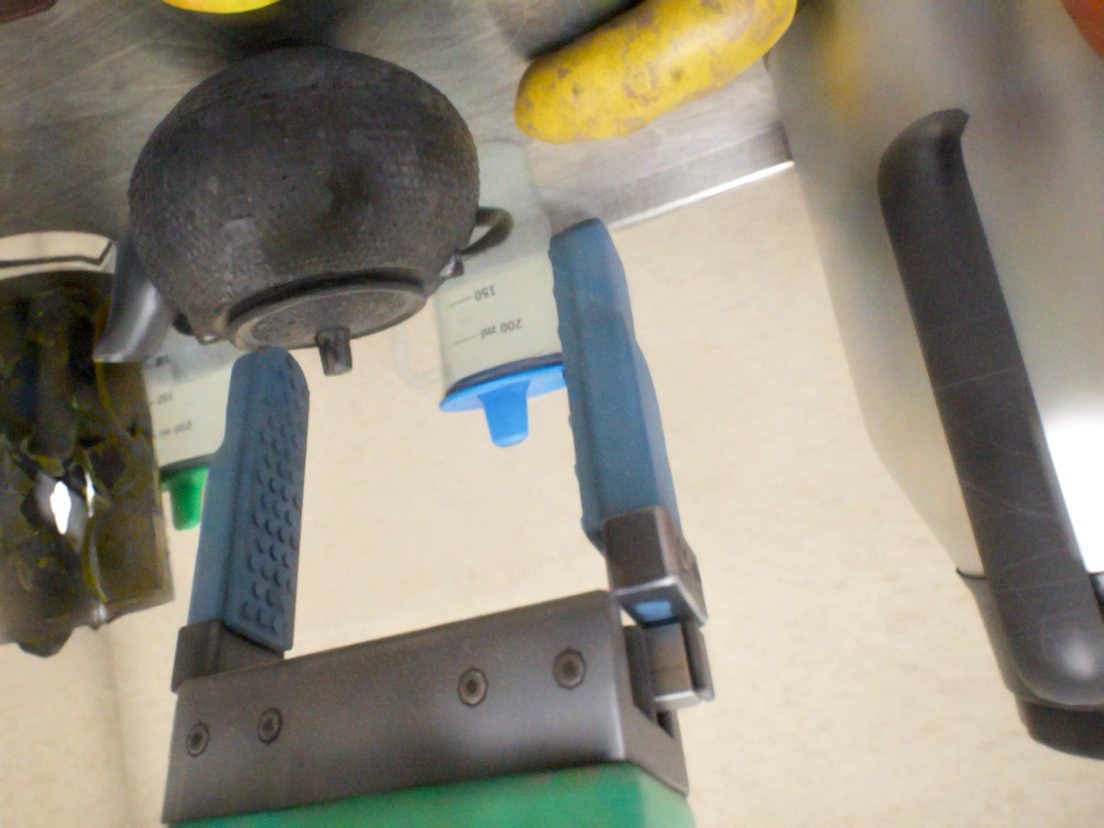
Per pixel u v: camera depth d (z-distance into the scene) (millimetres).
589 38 287
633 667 120
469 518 580
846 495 482
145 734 692
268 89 217
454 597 581
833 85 278
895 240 226
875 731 469
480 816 105
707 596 511
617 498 125
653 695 121
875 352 278
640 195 465
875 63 265
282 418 180
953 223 216
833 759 477
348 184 218
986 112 246
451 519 586
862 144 271
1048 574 203
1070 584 201
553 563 553
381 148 221
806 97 291
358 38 270
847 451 483
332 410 633
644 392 136
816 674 483
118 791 686
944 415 220
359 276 236
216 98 220
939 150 221
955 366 216
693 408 521
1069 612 201
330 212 219
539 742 106
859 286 280
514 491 567
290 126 214
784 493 496
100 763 676
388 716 118
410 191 228
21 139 280
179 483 404
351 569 618
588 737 104
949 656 456
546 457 559
